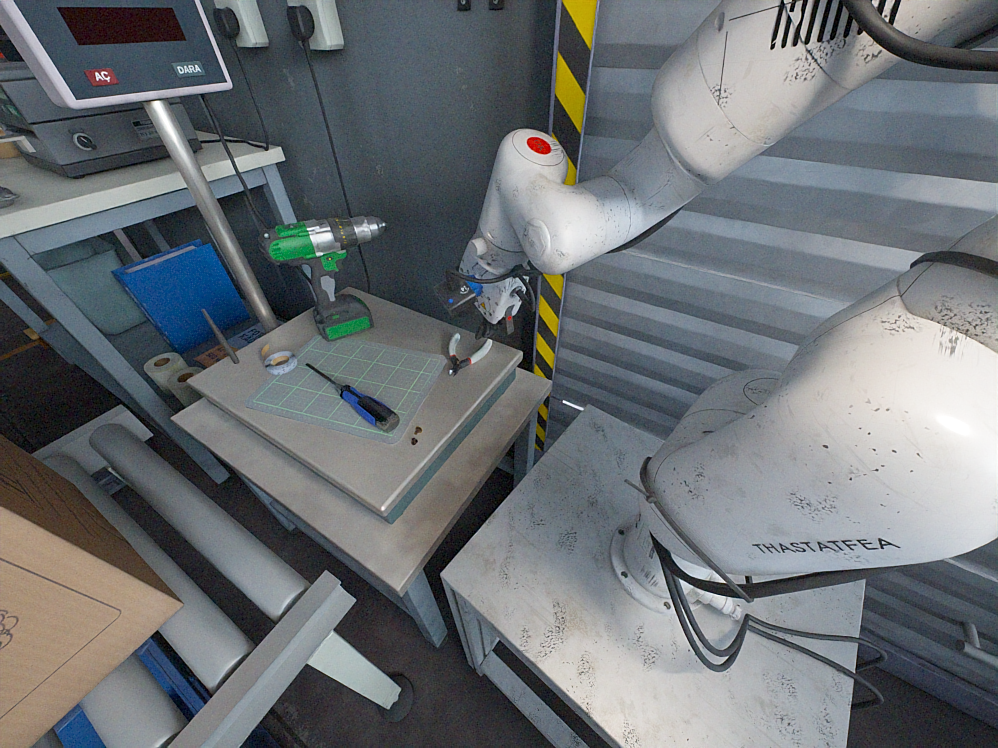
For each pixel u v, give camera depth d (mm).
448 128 743
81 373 1648
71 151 780
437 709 840
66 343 1476
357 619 966
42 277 738
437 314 1105
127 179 804
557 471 600
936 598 715
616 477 591
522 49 599
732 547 228
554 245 347
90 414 1476
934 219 437
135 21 500
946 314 175
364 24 708
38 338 1739
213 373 719
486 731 813
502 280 467
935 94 388
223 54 938
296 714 835
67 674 354
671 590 312
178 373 1187
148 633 409
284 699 854
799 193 486
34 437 1397
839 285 521
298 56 826
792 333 580
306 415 638
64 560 320
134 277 1228
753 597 235
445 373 713
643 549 432
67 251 1481
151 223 1700
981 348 162
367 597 1003
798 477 177
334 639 489
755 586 240
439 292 506
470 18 611
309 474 674
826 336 204
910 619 774
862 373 163
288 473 675
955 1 157
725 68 206
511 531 530
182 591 450
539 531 530
